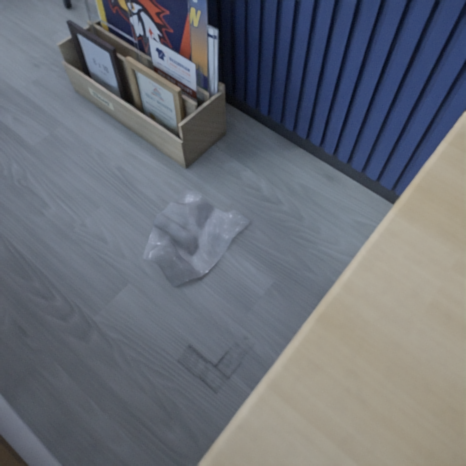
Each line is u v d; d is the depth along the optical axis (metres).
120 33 1.601
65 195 1.510
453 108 1.065
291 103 1.462
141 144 1.639
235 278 1.357
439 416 0.130
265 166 1.595
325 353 0.139
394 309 0.147
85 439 1.114
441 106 1.100
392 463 0.123
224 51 1.504
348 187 1.552
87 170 1.569
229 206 1.499
